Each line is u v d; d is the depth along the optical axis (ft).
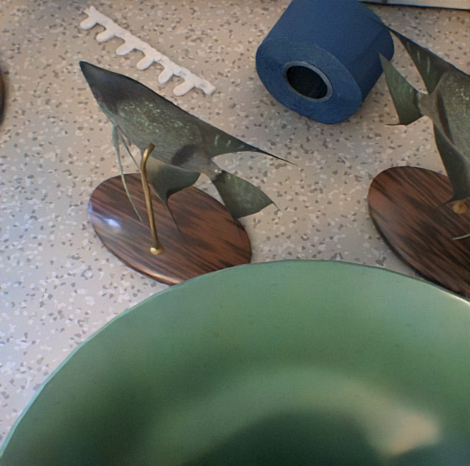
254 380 1.361
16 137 1.732
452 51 1.827
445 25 1.861
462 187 1.496
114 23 1.857
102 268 1.592
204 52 1.831
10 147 1.720
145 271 1.569
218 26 1.865
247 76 1.800
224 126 1.740
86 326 1.538
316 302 1.302
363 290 1.282
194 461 1.350
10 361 1.508
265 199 1.339
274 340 1.335
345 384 1.362
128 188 1.653
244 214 1.409
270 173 1.687
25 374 1.496
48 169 1.695
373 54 1.630
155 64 1.817
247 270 1.269
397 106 1.505
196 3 1.897
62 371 1.197
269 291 1.290
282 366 1.359
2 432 1.448
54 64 1.819
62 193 1.669
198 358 1.319
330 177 1.681
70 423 1.222
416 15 1.875
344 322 1.315
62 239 1.621
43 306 1.557
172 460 1.336
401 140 1.721
